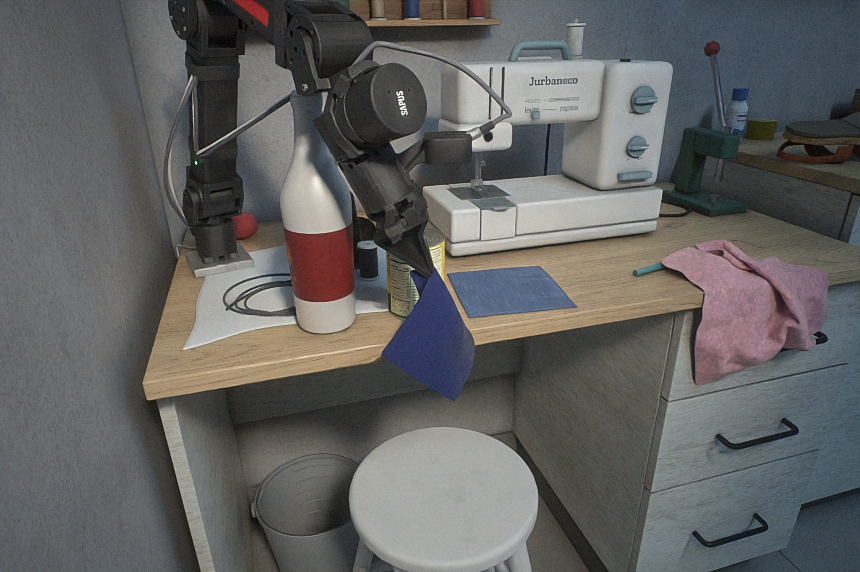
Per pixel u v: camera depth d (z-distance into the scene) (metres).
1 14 0.457
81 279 0.558
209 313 0.757
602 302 0.771
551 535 1.339
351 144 0.527
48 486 0.424
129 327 0.709
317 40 0.507
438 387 0.659
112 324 0.639
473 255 0.941
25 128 0.473
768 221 1.081
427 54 0.530
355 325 0.721
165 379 0.616
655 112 0.933
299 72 0.529
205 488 0.805
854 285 0.913
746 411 0.960
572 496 1.255
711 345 0.834
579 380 1.155
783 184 1.107
